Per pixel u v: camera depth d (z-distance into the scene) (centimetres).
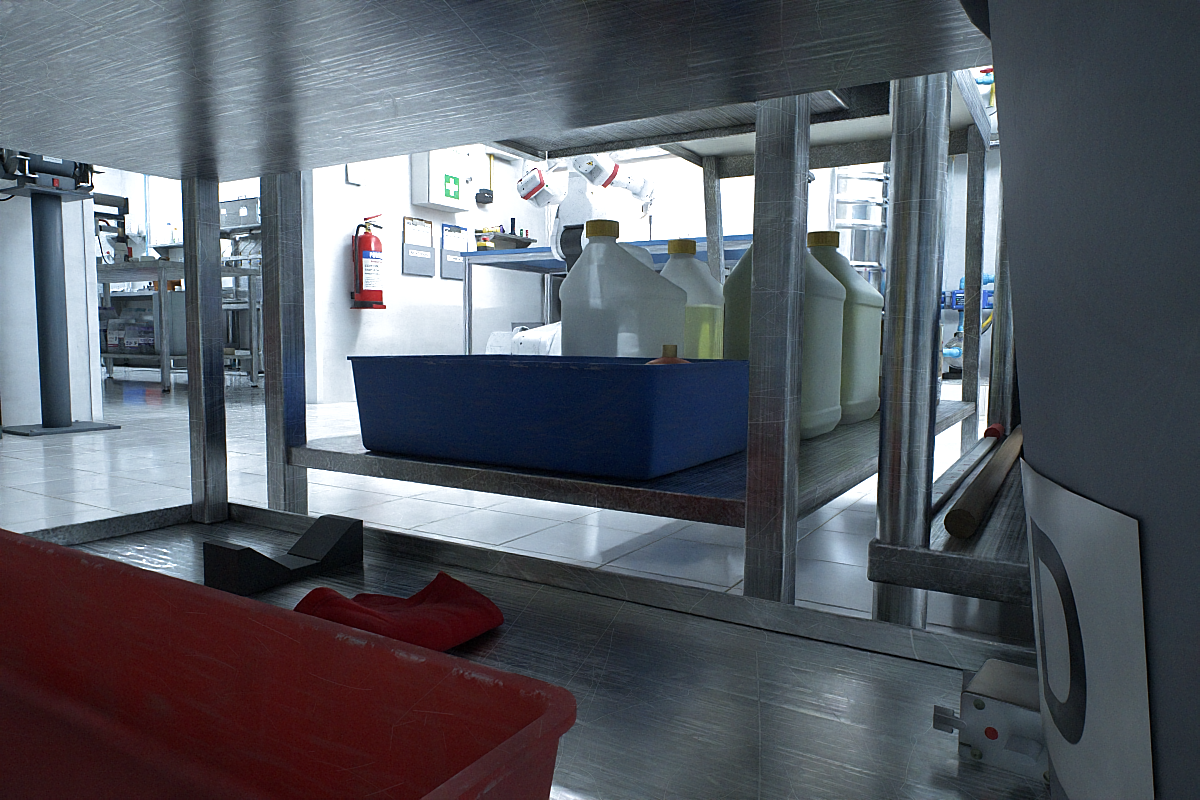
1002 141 10.7
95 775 31.9
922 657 45.2
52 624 38.6
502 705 24.5
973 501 60.9
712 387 75.6
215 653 31.9
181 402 410.1
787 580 58.8
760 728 37.2
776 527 58.0
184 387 531.0
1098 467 8.0
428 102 49.3
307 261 405.3
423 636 43.9
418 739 26.2
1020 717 33.3
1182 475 6.6
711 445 77.3
